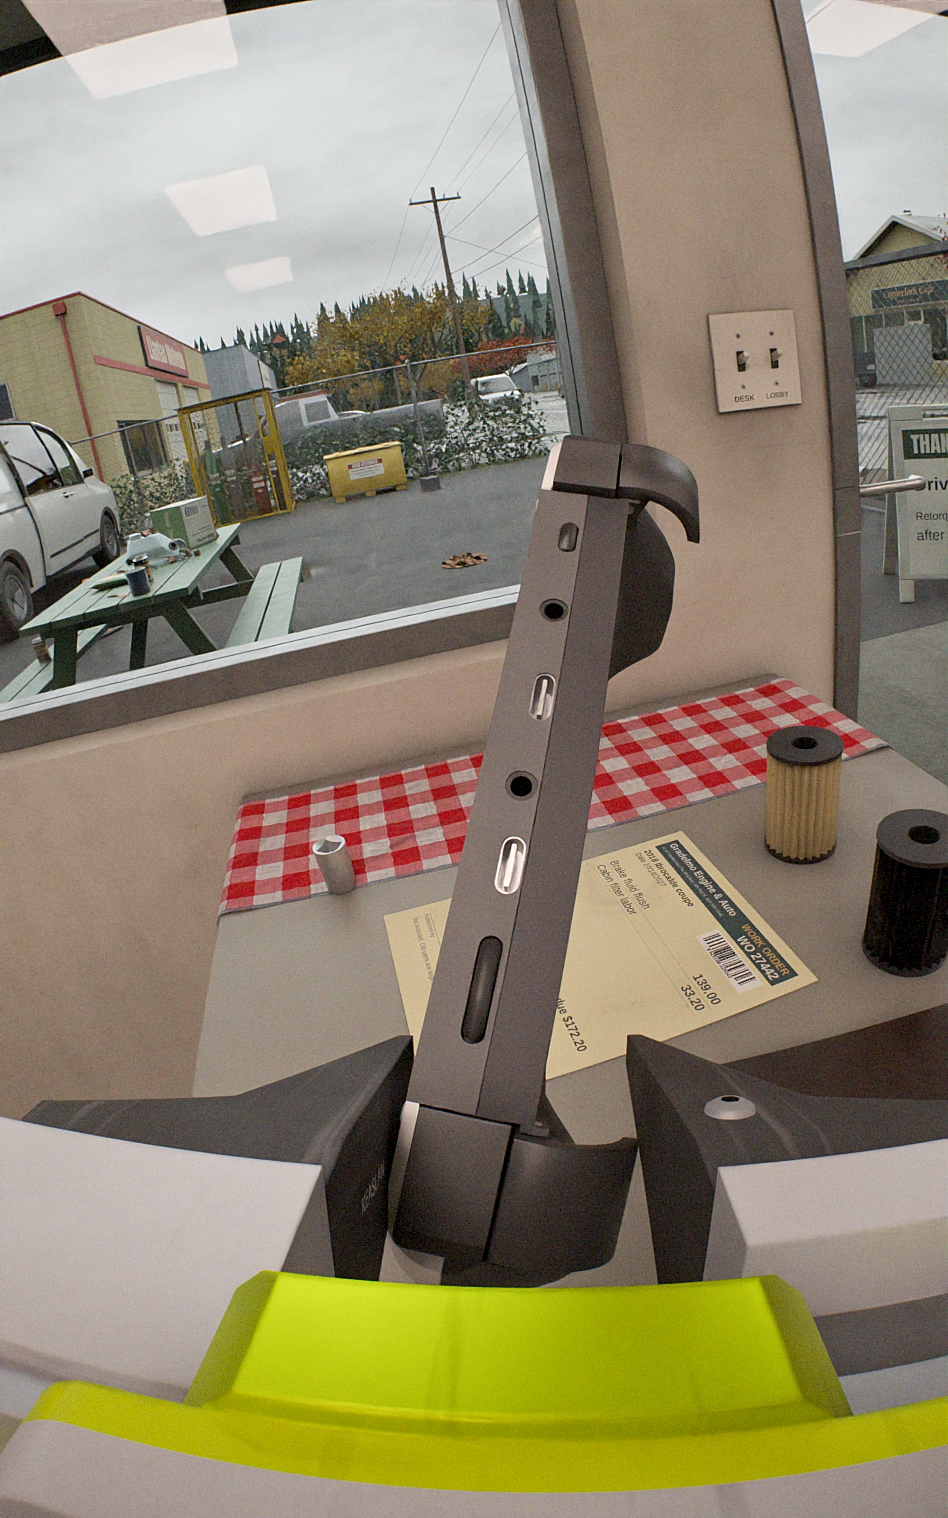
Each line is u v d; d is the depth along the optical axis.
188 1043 1.031
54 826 0.873
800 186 0.726
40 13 1.350
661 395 0.800
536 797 0.119
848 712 0.989
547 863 0.114
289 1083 0.093
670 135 0.690
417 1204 0.091
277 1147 0.070
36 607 7.726
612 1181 0.093
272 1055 0.500
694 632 0.913
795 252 0.756
